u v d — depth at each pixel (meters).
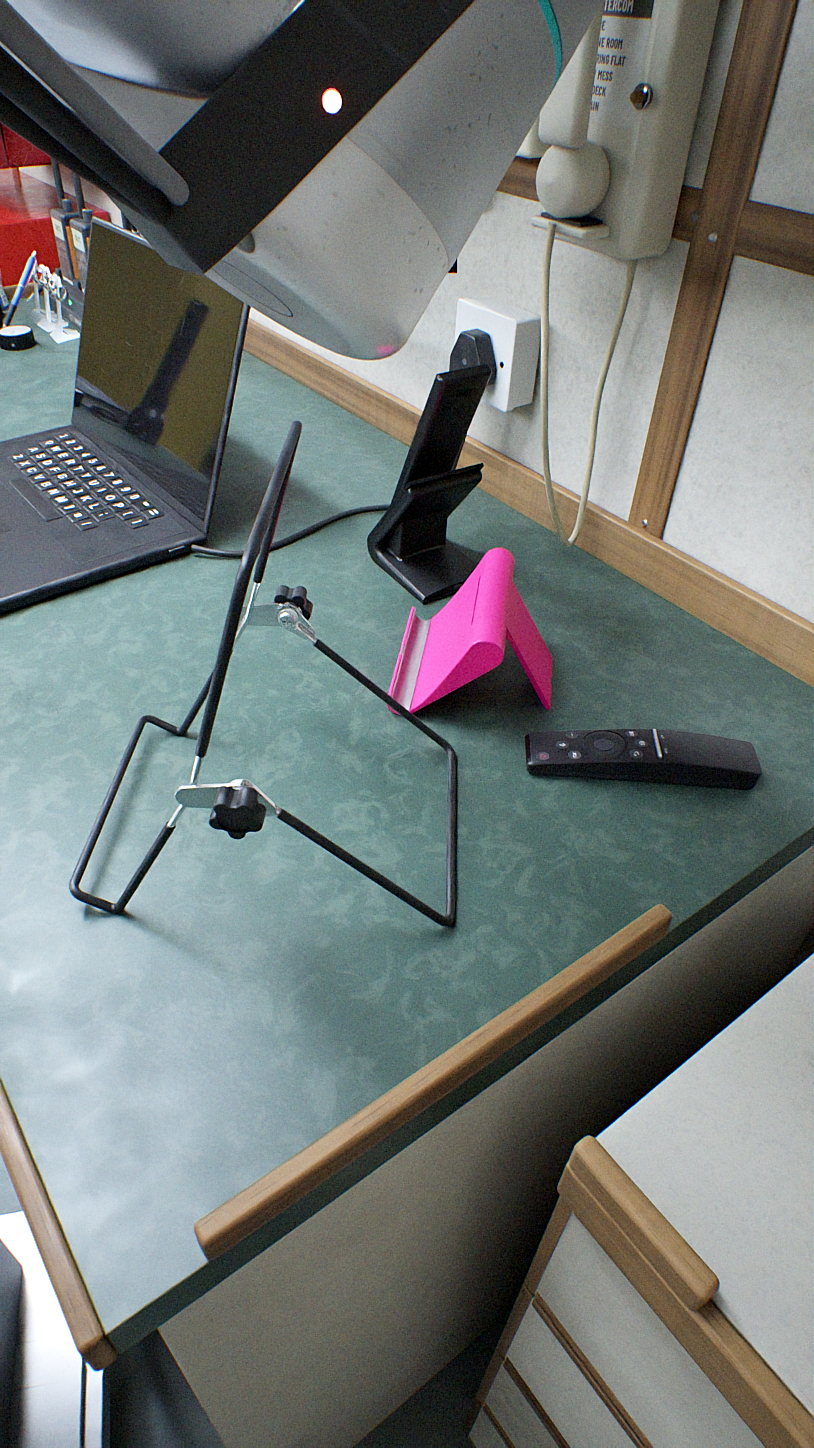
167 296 0.818
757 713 0.676
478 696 0.681
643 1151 0.420
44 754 0.617
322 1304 0.522
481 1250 0.716
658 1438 0.460
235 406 1.112
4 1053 0.447
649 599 0.795
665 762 0.598
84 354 0.965
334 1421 0.761
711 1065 0.454
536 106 0.239
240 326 0.738
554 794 0.602
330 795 0.595
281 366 1.207
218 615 0.754
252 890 0.532
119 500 0.874
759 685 0.703
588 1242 0.439
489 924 0.518
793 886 0.651
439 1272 0.667
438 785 0.605
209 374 0.783
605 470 0.820
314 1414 0.693
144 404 0.879
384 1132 0.416
